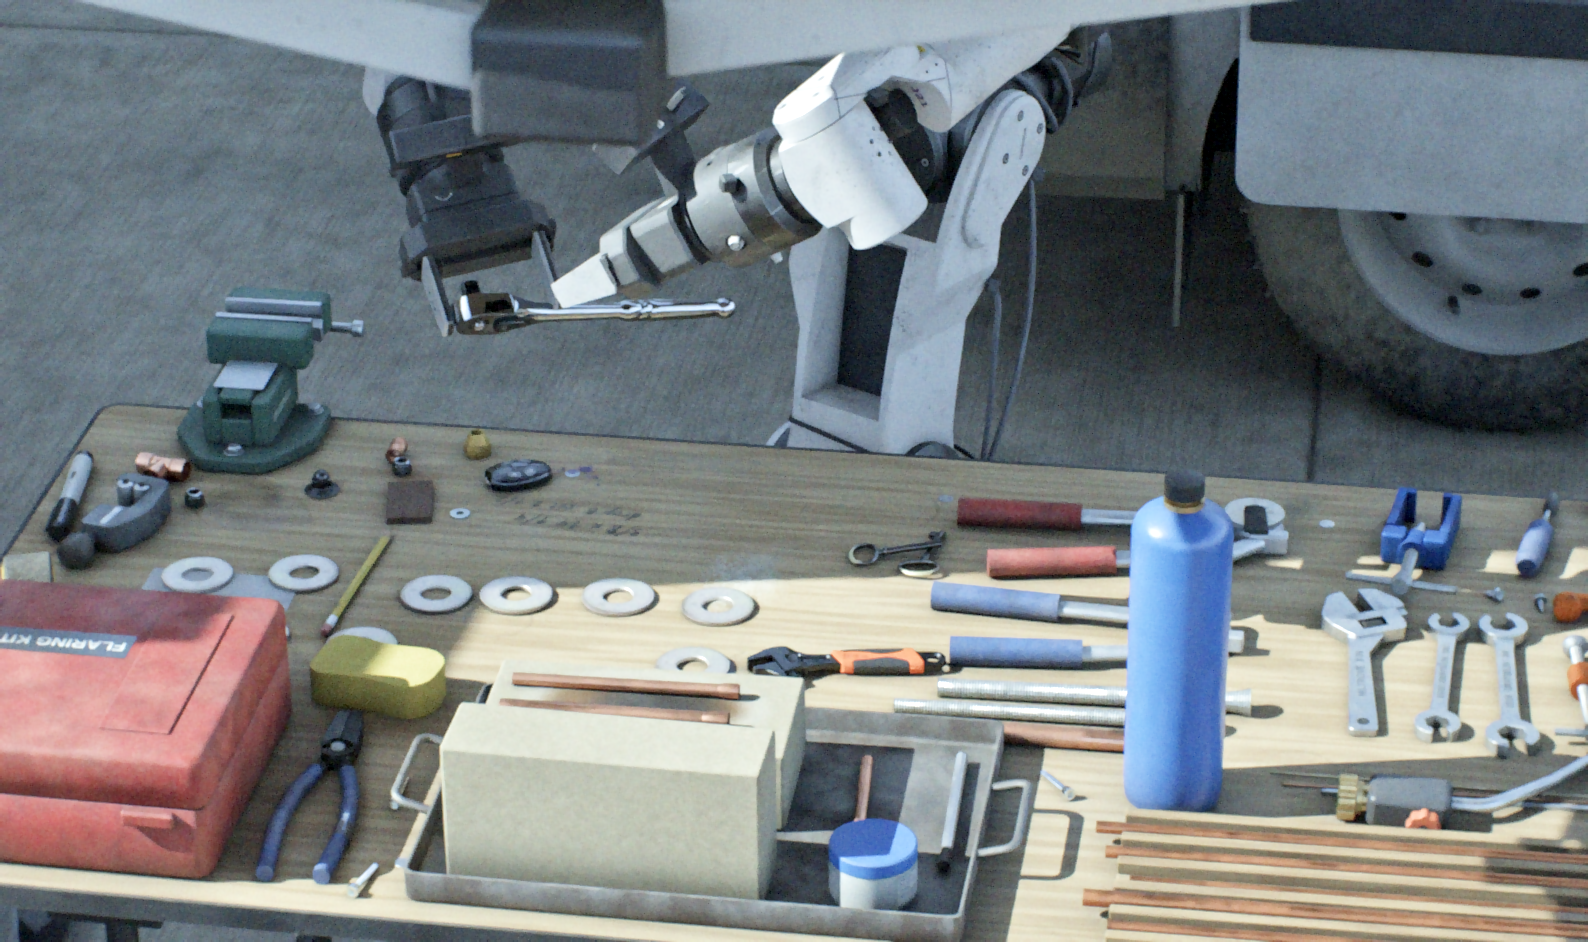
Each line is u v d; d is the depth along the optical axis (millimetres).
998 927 2996
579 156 6072
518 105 1163
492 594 3419
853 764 3187
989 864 3069
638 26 1154
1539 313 5226
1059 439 5278
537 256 3377
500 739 3001
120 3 1179
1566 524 3516
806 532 3517
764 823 2992
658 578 3450
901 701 3255
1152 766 3099
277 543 3507
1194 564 3018
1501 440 5265
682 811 2981
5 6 6624
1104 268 5721
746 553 3486
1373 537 3500
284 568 3462
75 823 3047
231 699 3085
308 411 3687
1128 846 3055
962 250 3695
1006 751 3207
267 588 3439
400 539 3512
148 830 3039
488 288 5682
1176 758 3091
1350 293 5205
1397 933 2950
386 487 3594
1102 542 3497
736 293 5661
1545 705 3257
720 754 2981
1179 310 5248
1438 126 4864
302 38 1175
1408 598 3408
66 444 5290
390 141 3304
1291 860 3035
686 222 3209
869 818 3120
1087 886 3041
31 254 5795
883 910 2972
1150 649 3058
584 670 3185
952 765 3184
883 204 3142
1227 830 3071
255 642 3155
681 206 3213
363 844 3099
